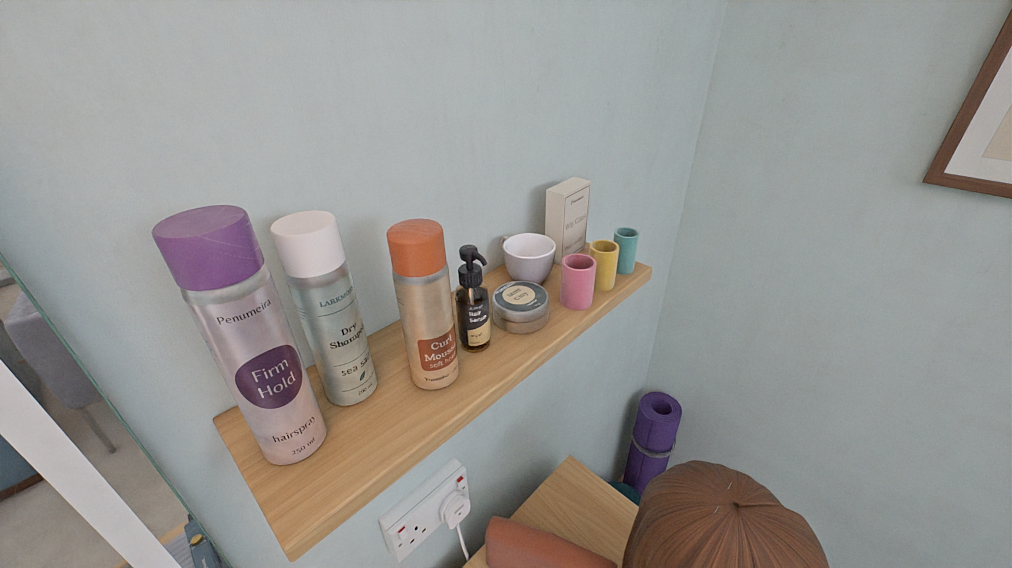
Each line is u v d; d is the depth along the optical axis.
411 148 0.454
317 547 0.571
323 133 0.383
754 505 0.503
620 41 0.650
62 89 0.262
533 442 0.950
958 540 0.946
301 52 0.347
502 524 0.721
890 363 0.904
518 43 0.507
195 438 0.399
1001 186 0.677
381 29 0.386
